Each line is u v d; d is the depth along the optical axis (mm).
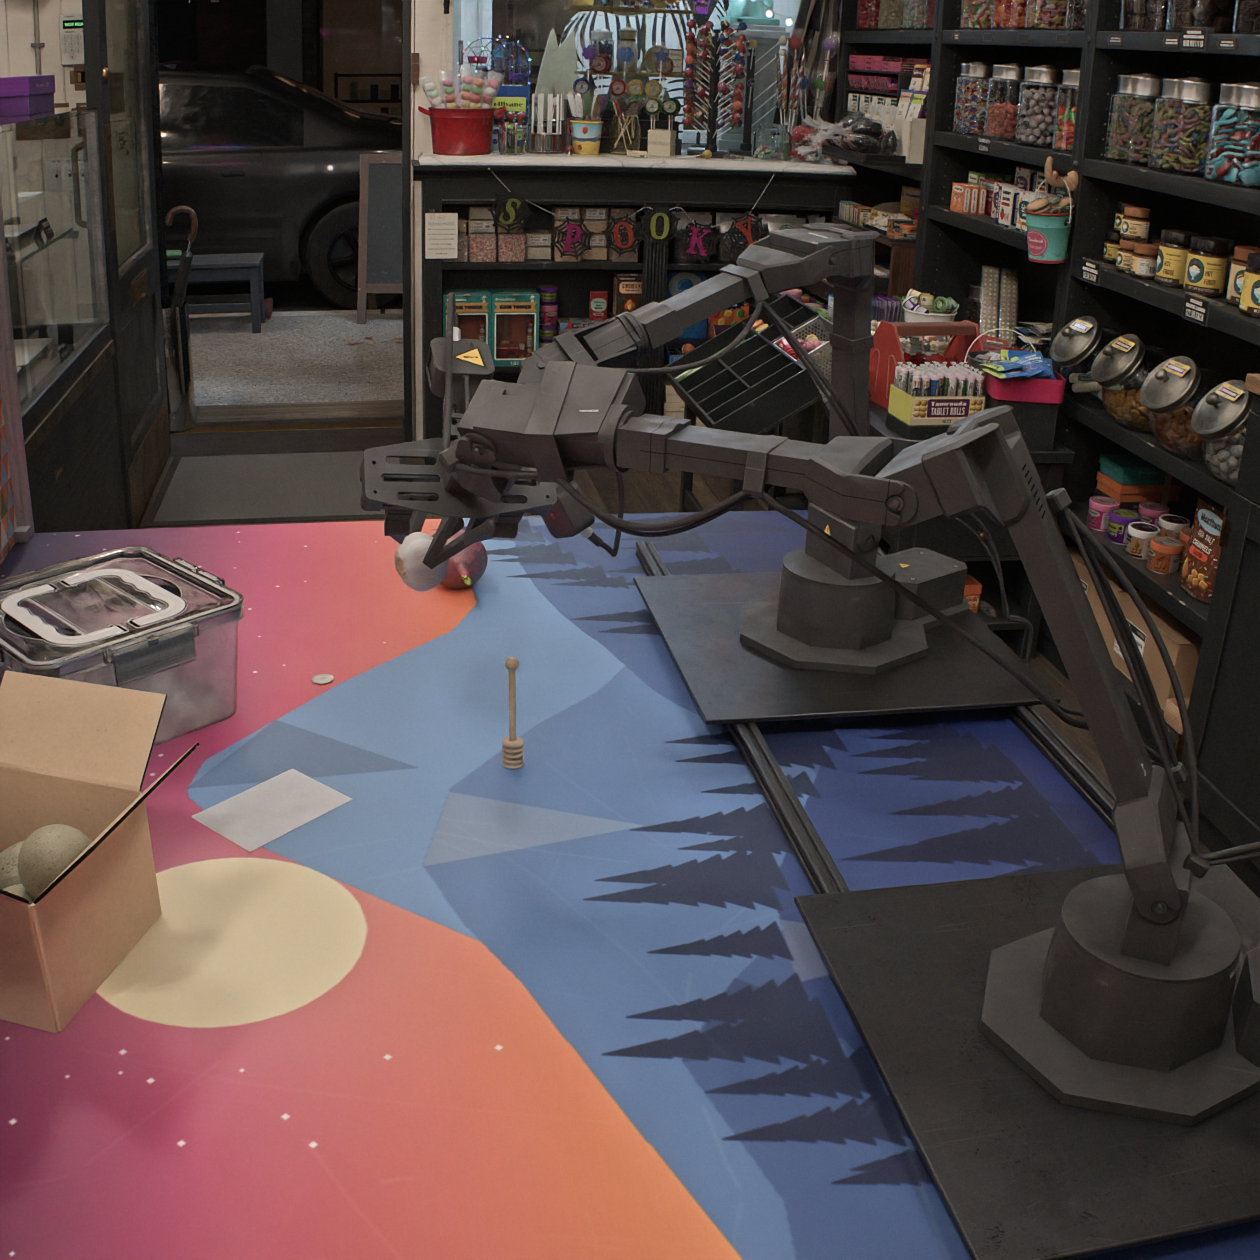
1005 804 1234
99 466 2704
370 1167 800
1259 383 2267
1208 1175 765
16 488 1769
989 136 3523
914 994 934
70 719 1016
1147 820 818
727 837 1172
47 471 2255
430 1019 935
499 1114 850
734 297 1290
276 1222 753
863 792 1249
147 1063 872
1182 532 2980
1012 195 3447
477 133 4350
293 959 989
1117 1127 807
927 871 1129
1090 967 849
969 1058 871
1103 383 2917
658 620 1539
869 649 1462
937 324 3444
